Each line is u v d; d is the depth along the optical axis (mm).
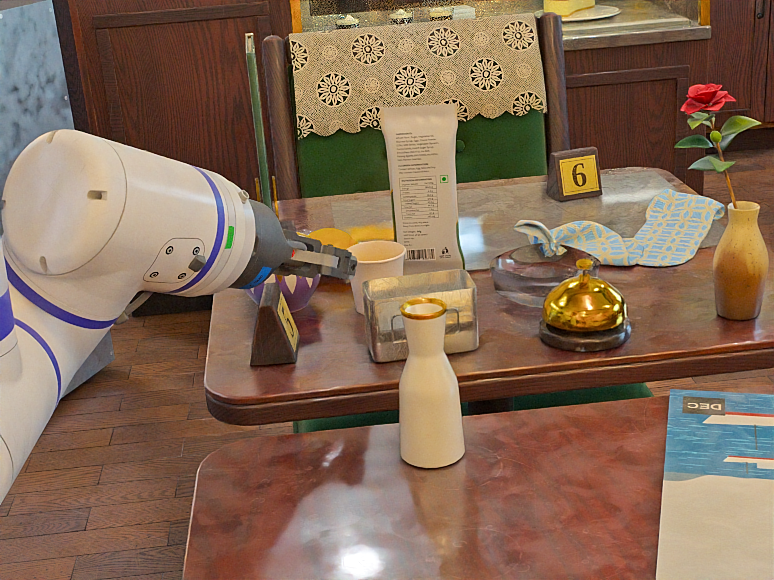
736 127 970
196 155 2676
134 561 1844
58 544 1906
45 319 761
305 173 1759
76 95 4060
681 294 1096
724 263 1011
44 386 722
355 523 762
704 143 987
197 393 2411
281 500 795
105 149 737
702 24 2676
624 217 1319
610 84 2708
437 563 713
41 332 750
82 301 764
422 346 796
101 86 2595
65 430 2293
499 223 1330
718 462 790
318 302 1142
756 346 986
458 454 826
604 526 738
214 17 2555
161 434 2249
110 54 2564
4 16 2134
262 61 2602
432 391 801
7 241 756
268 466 841
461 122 1757
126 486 2069
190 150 2670
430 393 801
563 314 987
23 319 744
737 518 724
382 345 987
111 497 2036
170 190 775
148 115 2630
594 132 2748
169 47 2578
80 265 732
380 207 1421
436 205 1130
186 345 2655
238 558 733
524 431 864
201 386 2443
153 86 2607
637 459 814
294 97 1749
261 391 960
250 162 2694
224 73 2611
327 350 1030
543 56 1772
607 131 2751
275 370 997
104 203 719
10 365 680
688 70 2705
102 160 726
